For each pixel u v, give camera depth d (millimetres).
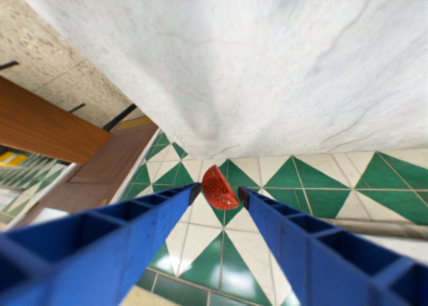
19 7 493
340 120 183
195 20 96
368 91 137
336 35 96
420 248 177
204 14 92
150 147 694
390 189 274
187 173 491
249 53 114
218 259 285
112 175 647
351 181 308
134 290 291
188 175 483
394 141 218
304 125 201
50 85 862
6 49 651
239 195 86
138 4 90
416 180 269
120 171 656
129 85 157
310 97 152
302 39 101
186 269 290
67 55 662
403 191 264
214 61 124
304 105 164
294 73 127
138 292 286
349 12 84
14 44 626
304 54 111
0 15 520
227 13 91
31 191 806
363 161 329
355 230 236
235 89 152
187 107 187
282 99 159
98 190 593
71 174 792
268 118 194
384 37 94
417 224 227
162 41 111
